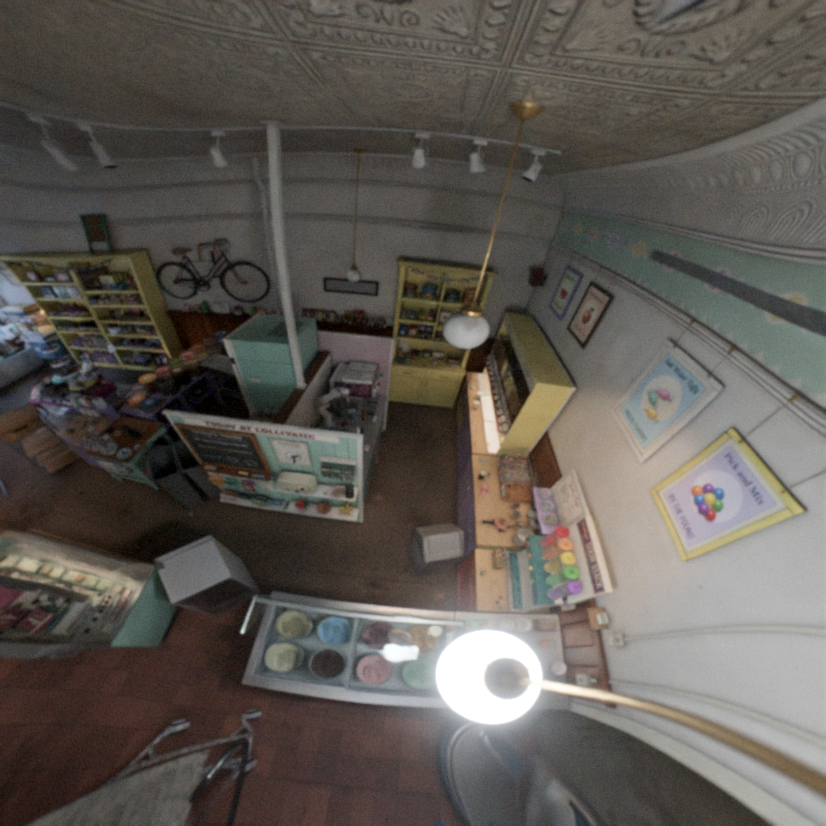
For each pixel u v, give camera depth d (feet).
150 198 10.260
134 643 5.780
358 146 7.040
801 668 2.306
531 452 10.552
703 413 4.163
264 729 5.718
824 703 2.202
